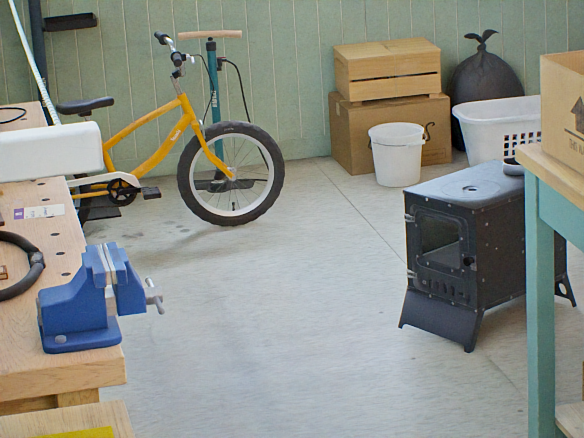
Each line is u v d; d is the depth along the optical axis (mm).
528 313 3760
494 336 4803
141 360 4807
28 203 3354
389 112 6417
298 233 5828
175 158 6621
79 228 3172
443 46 6730
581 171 3419
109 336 2586
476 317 4686
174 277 5474
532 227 3658
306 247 5678
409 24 6669
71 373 2531
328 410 4391
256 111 6639
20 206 3338
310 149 6736
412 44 6523
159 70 6500
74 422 2317
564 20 6812
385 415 4337
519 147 3651
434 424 4263
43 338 2596
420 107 6441
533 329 3739
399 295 5177
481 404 4360
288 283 5348
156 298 2633
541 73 3550
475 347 4735
